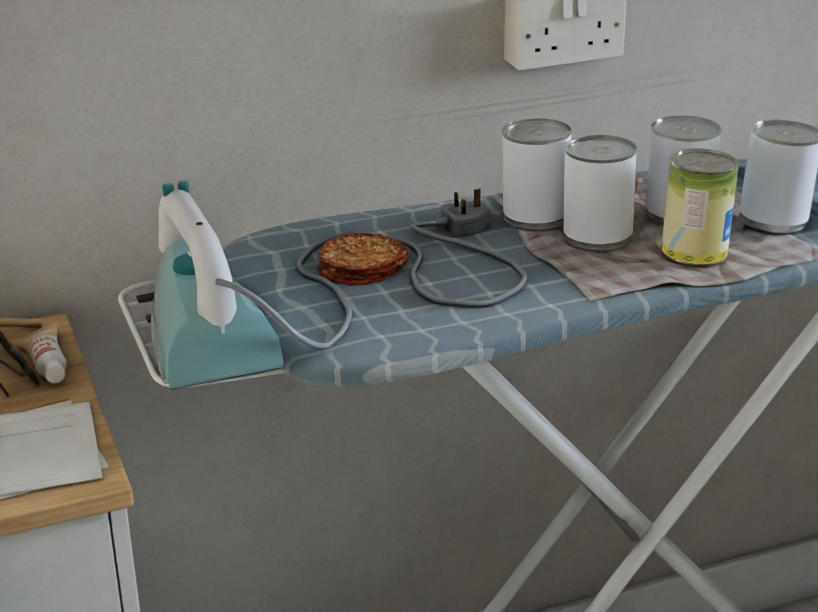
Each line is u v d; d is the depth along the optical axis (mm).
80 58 1575
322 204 1762
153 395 1792
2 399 1504
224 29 1620
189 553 1917
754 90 1925
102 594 1413
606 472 1909
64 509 1336
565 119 1836
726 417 2170
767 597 2361
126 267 1703
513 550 2129
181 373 1357
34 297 1677
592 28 1744
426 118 1763
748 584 2330
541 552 1931
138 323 1515
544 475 2087
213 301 1341
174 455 1842
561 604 2213
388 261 1565
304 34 1657
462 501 2052
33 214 1633
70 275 1682
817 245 1625
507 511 2091
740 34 1877
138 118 1629
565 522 1922
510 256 1612
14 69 1554
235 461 1880
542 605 2201
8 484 1357
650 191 1679
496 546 2113
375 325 1470
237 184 1709
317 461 1928
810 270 1577
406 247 1611
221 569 1948
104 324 1725
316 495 1952
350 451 1941
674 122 1679
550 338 1470
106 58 1585
